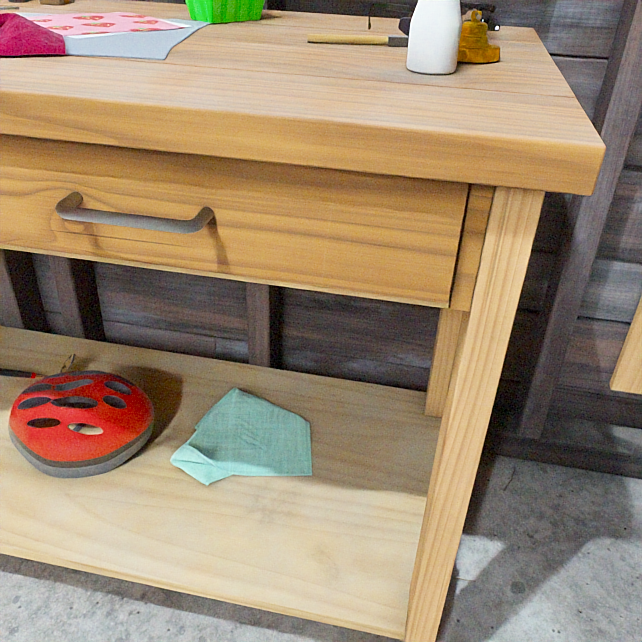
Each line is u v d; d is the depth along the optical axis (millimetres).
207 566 967
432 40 622
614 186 1074
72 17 863
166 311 1538
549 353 1272
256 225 571
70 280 1423
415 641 870
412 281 569
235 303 1483
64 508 1049
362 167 501
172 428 1221
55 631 1055
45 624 1065
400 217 539
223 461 1148
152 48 700
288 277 593
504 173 481
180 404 1281
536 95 584
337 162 503
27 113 536
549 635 1082
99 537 1004
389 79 617
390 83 604
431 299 574
